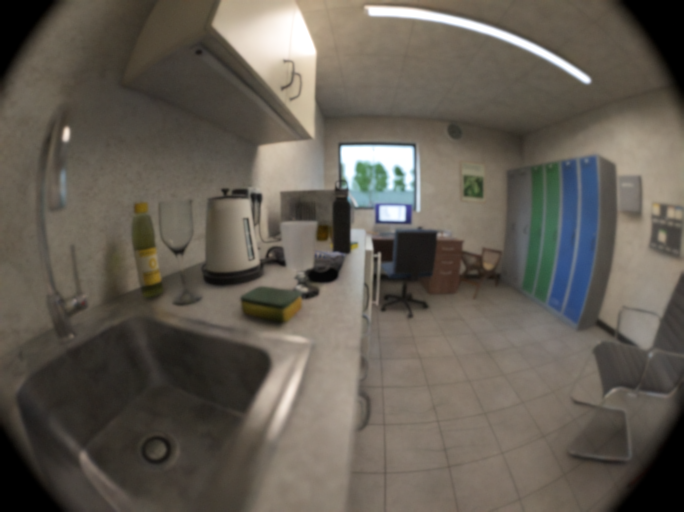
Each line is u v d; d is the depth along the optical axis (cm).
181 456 17.1
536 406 72.5
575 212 135.1
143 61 23.1
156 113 41.5
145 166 43.0
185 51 25.7
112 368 21.3
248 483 8.4
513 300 221.6
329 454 12.1
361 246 101.5
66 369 11.4
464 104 206.3
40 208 10.4
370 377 129.8
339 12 87.1
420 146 285.1
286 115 74.0
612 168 85.4
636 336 53.6
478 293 256.3
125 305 31.8
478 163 275.6
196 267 65.0
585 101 87.5
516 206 249.9
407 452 71.3
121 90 26.1
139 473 10.3
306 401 17.9
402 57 137.9
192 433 22.2
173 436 20.1
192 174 64.2
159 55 23.0
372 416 97.1
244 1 25.4
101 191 29.8
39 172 8.6
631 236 74.8
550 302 174.0
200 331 28.1
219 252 48.7
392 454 71.4
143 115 37.0
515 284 253.3
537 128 202.7
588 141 115.6
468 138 271.0
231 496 7.0
